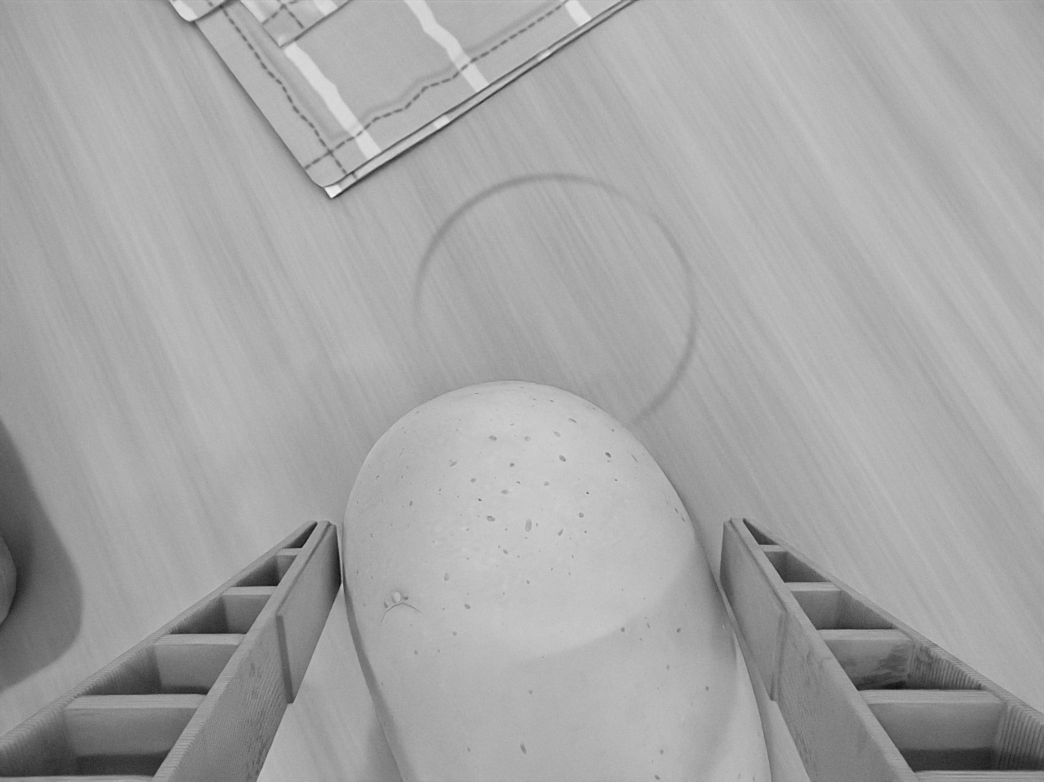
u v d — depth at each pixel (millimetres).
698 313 165
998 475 160
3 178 165
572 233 168
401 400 159
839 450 160
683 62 177
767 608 98
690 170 172
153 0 175
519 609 97
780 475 159
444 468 106
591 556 100
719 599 115
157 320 160
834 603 98
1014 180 174
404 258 165
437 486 104
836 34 180
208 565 151
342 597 151
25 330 159
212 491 154
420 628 100
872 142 175
